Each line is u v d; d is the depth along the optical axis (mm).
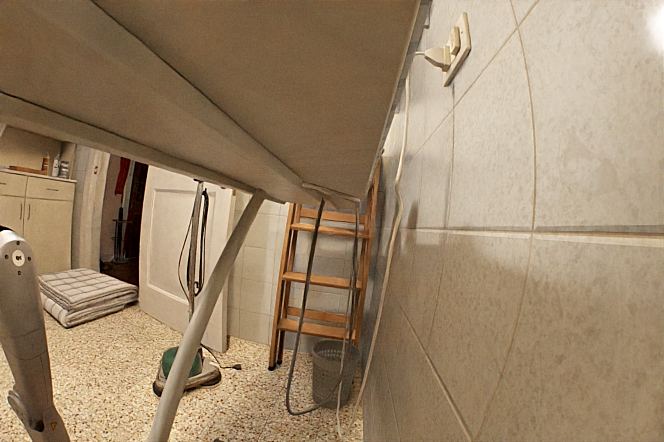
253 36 70
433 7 463
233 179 451
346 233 1206
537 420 104
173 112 105
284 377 1112
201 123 121
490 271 220
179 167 291
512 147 196
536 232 156
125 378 750
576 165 115
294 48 78
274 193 647
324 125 154
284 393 982
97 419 475
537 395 114
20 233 965
